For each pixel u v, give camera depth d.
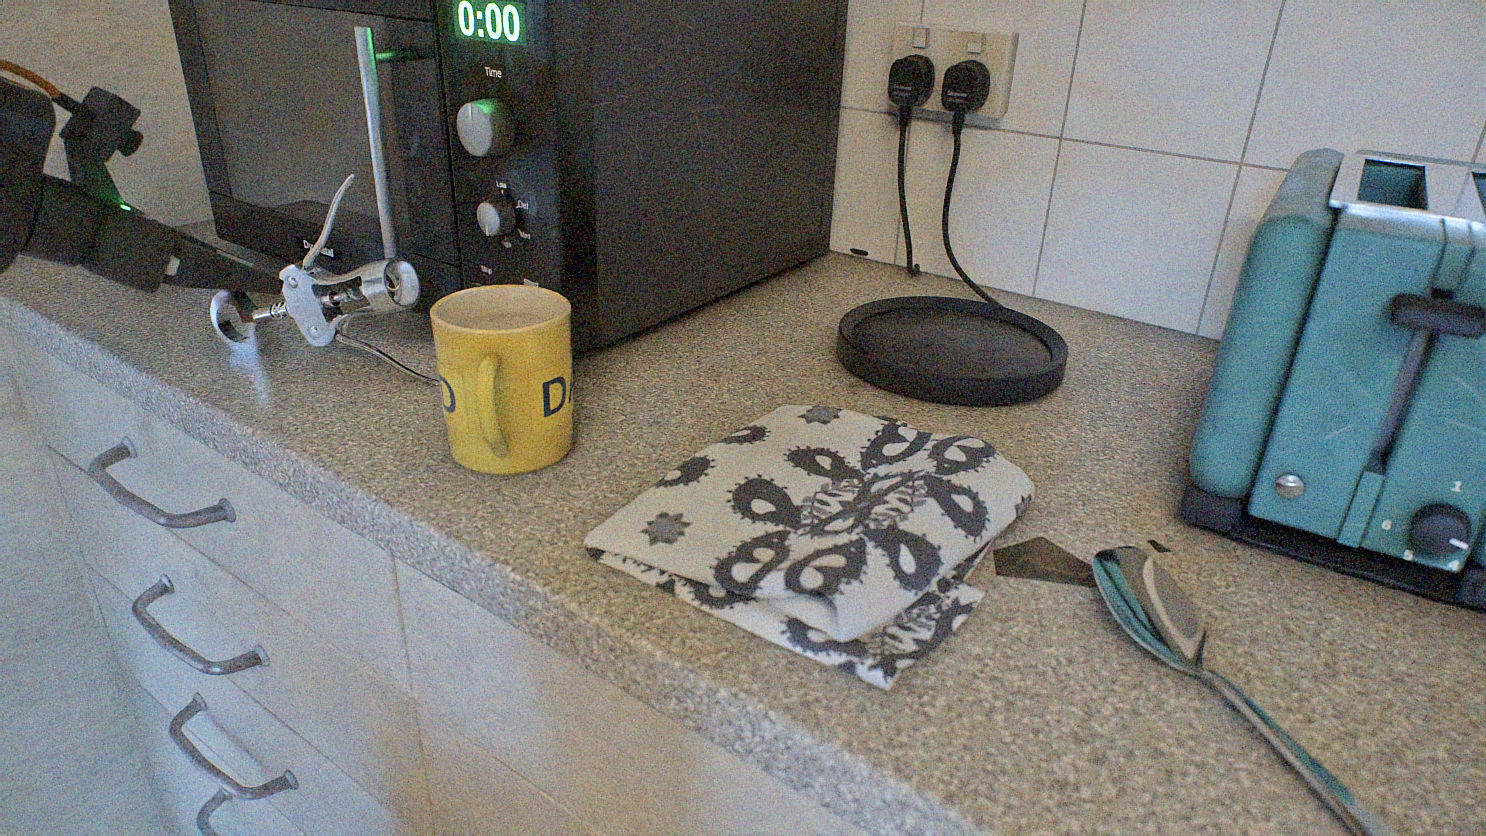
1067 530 0.555
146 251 0.539
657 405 0.683
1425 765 0.401
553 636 0.495
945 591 0.487
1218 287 0.823
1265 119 0.761
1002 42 0.837
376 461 0.597
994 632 0.469
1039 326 0.798
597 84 0.658
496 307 0.613
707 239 0.815
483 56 0.653
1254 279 0.487
